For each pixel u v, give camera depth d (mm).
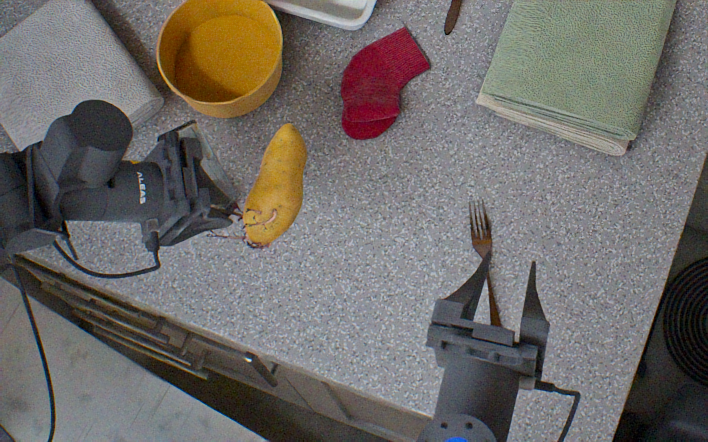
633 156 1459
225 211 1233
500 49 1441
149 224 1129
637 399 2235
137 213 1117
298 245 1410
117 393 1314
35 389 1312
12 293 1357
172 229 1149
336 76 1498
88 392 1313
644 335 1371
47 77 1450
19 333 1338
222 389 2232
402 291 1390
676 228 1423
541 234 1419
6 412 1299
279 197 1203
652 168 1453
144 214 1122
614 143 1432
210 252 1405
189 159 1132
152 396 1314
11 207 1014
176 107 1479
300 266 1400
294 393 1939
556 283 1395
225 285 1389
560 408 1337
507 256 1408
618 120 1395
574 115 1403
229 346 1786
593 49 1427
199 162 1151
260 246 1222
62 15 1486
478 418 892
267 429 2203
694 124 1476
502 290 1392
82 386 1315
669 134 1471
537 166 1453
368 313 1379
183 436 1296
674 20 1532
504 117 1476
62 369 1323
